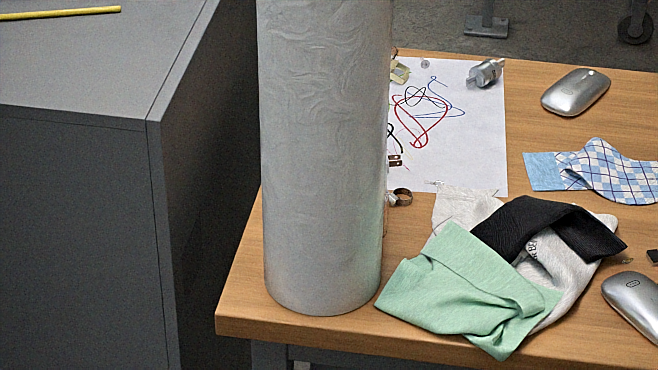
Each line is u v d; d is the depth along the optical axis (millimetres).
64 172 1328
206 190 1505
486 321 1250
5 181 1350
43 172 1333
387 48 1136
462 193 1447
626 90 1633
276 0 1082
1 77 1326
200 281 1528
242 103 1657
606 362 1239
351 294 1276
